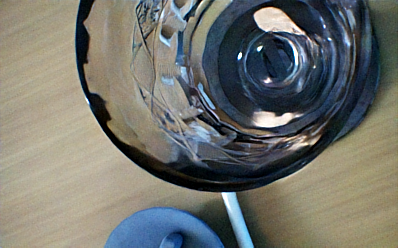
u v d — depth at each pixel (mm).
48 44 340
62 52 338
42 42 340
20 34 343
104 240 340
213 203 327
